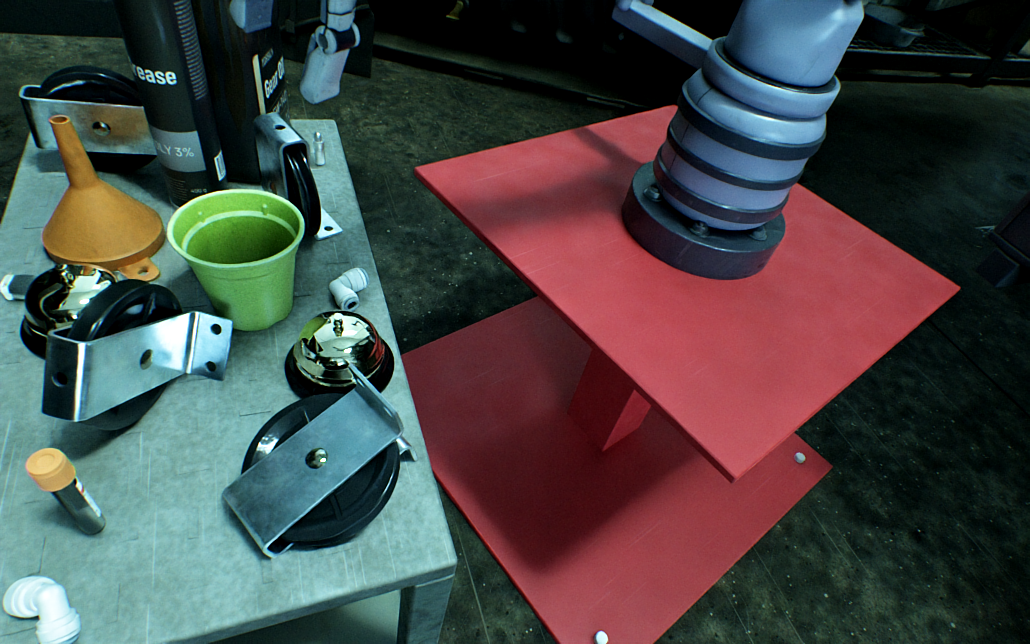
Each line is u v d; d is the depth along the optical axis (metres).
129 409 0.403
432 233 1.417
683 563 0.946
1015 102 2.962
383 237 1.375
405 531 0.398
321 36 0.264
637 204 0.730
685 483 1.049
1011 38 2.818
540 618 0.852
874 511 1.099
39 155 0.588
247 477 0.373
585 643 0.836
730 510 1.029
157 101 0.488
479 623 0.841
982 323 1.583
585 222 0.754
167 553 0.361
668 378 0.595
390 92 1.854
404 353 1.151
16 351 0.436
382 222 1.411
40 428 0.400
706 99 0.628
